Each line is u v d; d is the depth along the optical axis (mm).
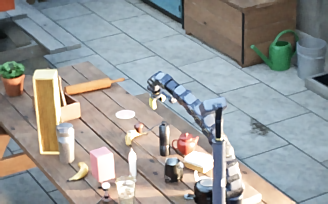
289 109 6337
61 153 4196
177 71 6999
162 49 7415
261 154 5762
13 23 6408
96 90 4948
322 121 6155
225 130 6077
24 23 6819
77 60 7256
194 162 4096
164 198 3911
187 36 7663
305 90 6616
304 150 5792
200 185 3841
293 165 5623
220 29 7164
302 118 6205
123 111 4695
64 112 4588
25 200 5341
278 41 6987
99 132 4493
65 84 5032
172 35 7696
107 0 8569
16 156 5009
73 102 4665
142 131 4489
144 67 7088
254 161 5682
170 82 3665
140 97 5570
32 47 6514
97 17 8152
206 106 3428
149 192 3960
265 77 6846
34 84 4142
